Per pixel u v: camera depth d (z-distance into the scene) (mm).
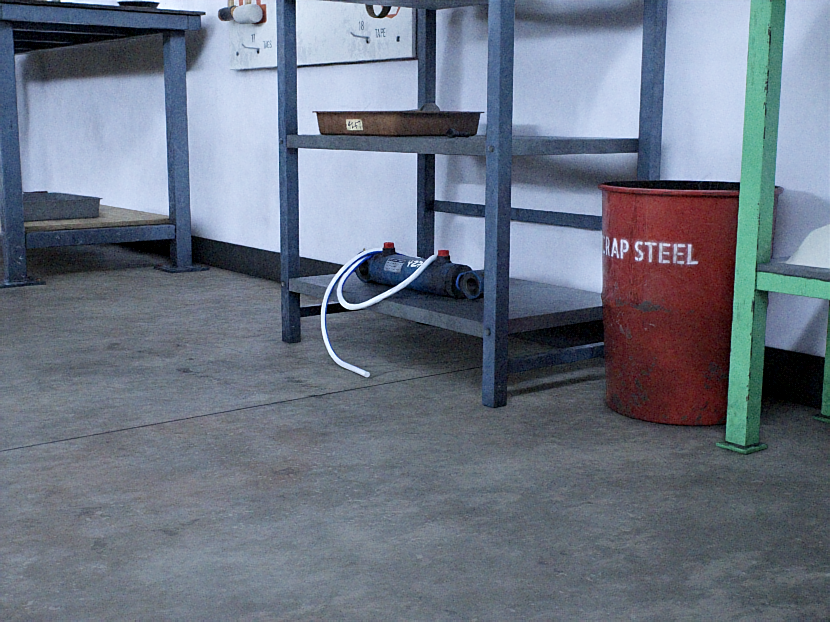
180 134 3803
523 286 2486
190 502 1535
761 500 1553
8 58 3415
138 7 3585
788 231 2067
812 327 2047
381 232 3127
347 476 1650
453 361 2439
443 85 2837
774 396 2125
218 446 1798
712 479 1643
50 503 1529
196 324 2866
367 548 1373
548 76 2530
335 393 2150
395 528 1441
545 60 2533
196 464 1704
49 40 4483
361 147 2299
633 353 1943
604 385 2224
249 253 3757
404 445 1808
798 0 2001
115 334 2728
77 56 4840
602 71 2397
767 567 1320
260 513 1493
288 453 1762
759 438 1857
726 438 1804
